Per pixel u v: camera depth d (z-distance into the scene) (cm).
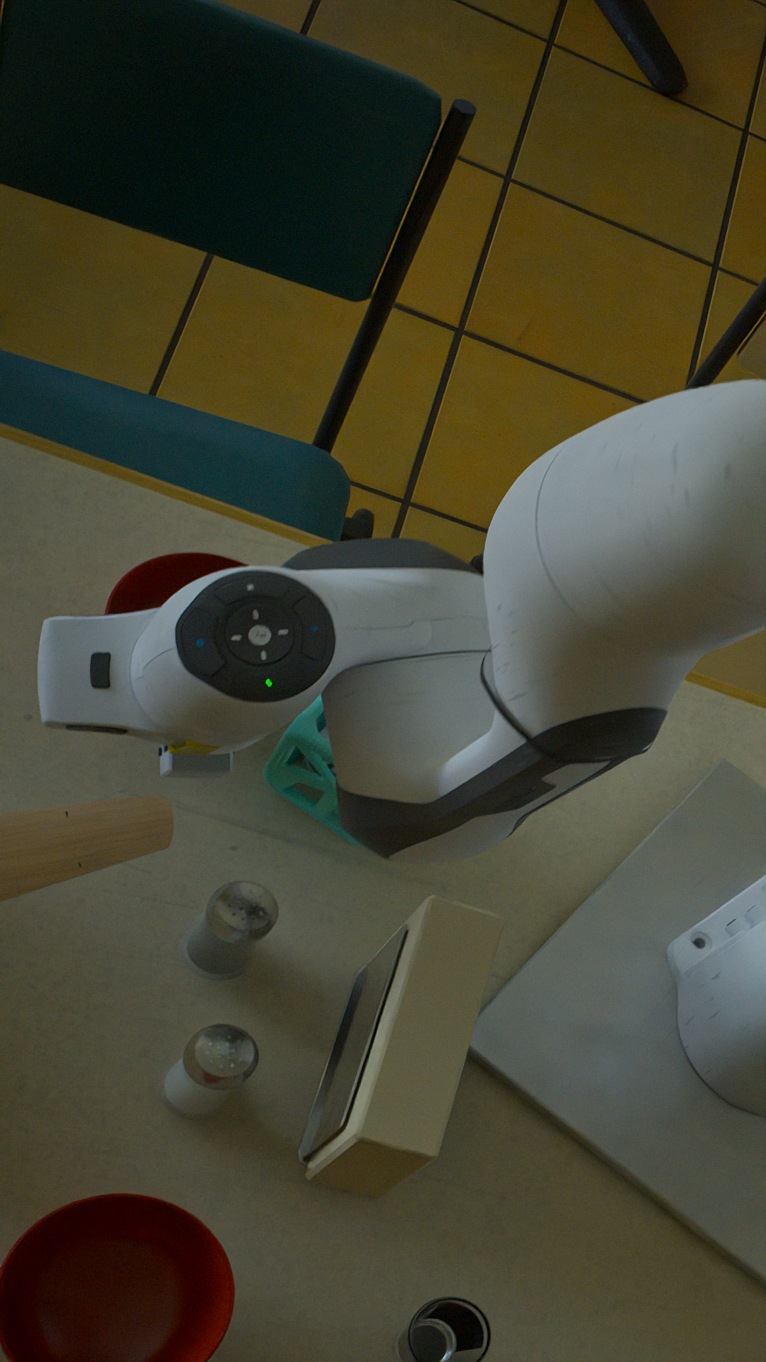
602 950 123.5
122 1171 105.9
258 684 86.9
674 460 66.4
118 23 134.6
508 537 75.3
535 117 258.3
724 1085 122.1
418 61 253.0
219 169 145.2
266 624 87.1
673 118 270.3
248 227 149.9
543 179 254.2
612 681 78.0
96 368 212.2
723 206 267.4
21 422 155.7
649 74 269.4
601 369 244.9
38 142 143.0
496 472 230.7
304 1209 109.5
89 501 122.0
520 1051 118.0
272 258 152.5
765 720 138.7
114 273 218.4
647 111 268.5
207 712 89.1
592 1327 114.1
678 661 77.5
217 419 164.3
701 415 66.7
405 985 104.8
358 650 89.9
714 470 65.9
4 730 113.3
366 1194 110.5
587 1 272.4
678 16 279.7
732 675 177.7
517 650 78.3
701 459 66.0
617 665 76.7
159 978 111.3
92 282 216.6
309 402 222.9
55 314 212.7
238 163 144.8
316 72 138.1
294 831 118.8
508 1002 119.0
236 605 86.7
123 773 115.5
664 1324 116.2
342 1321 107.8
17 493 120.0
